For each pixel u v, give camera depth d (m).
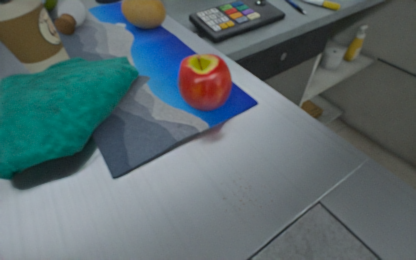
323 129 0.328
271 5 0.676
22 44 0.356
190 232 0.237
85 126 0.301
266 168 0.286
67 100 0.307
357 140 1.404
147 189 0.270
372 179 0.274
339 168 0.285
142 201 0.260
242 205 0.255
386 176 0.276
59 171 0.289
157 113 0.348
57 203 0.261
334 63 1.117
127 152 0.303
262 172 0.283
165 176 0.281
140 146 0.308
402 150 1.285
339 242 0.229
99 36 0.521
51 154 0.271
